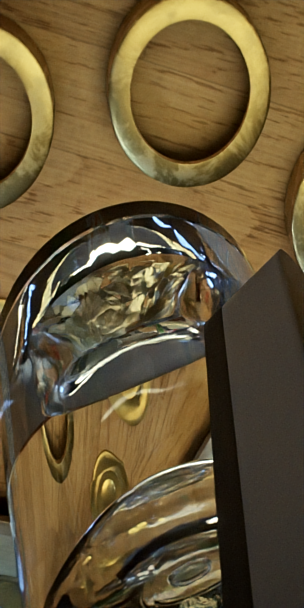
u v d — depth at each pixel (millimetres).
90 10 412
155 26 403
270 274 63
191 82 430
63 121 431
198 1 400
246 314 62
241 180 451
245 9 419
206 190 451
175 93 431
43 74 406
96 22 415
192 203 453
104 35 417
